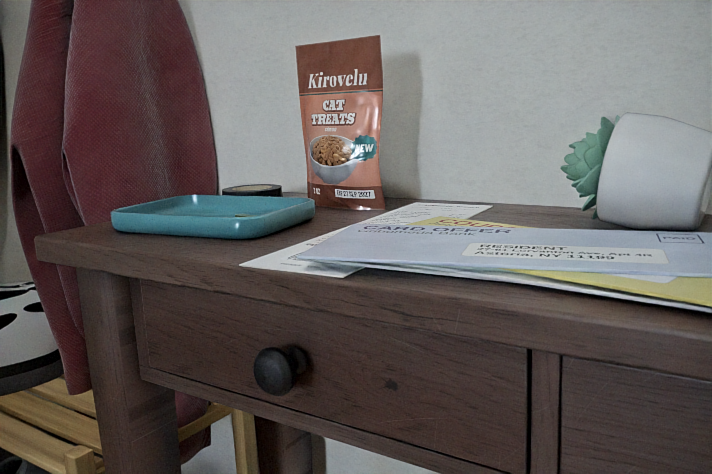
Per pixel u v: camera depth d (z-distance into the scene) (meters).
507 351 0.367
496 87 0.617
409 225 0.474
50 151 0.774
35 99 0.767
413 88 0.667
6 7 1.057
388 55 0.676
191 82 0.814
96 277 0.560
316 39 0.723
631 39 0.543
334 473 0.834
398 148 0.690
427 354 0.398
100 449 0.737
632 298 0.311
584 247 0.385
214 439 0.960
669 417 0.323
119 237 0.540
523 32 0.593
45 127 0.770
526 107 0.604
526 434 0.372
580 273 0.338
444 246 0.403
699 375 0.276
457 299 0.337
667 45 0.529
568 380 0.350
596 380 0.341
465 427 0.393
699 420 0.316
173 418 0.615
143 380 0.582
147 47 0.770
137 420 0.581
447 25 0.633
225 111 0.822
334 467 0.832
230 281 0.430
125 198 0.739
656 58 0.535
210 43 0.815
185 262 0.453
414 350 0.403
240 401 0.508
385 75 0.682
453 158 0.656
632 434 0.336
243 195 0.646
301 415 0.473
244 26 0.779
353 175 0.616
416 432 0.414
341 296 0.379
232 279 0.429
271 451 0.778
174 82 0.801
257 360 0.440
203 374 0.525
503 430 0.378
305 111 0.654
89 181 0.720
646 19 0.534
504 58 0.607
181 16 0.805
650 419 0.329
